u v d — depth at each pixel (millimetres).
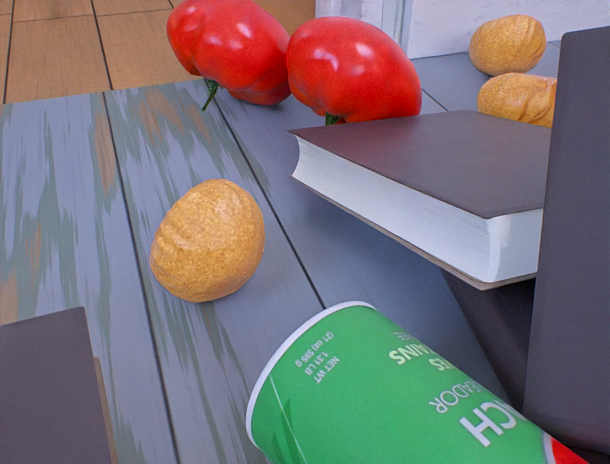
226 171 413
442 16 551
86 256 342
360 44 376
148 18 658
